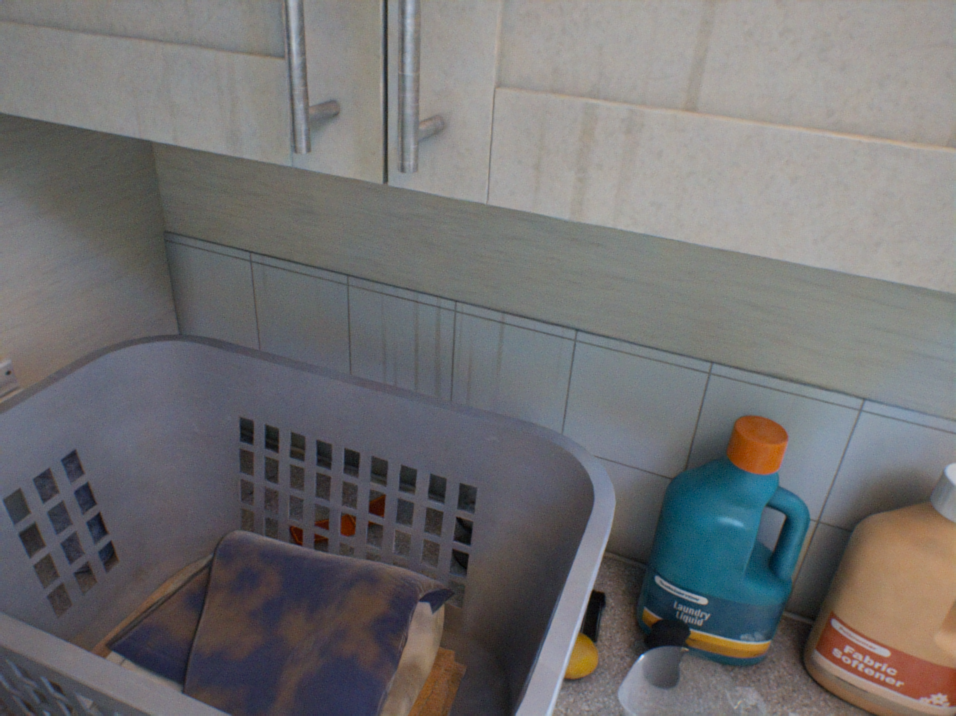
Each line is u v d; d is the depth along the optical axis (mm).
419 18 380
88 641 782
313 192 895
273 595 750
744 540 717
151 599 783
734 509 715
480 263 845
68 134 846
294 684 662
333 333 973
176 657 708
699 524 728
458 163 449
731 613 763
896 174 358
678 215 410
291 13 402
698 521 728
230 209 959
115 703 448
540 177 432
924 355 696
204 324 1065
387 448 772
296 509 982
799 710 761
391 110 451
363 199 871
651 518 898
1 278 812
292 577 757
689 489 739
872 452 750
